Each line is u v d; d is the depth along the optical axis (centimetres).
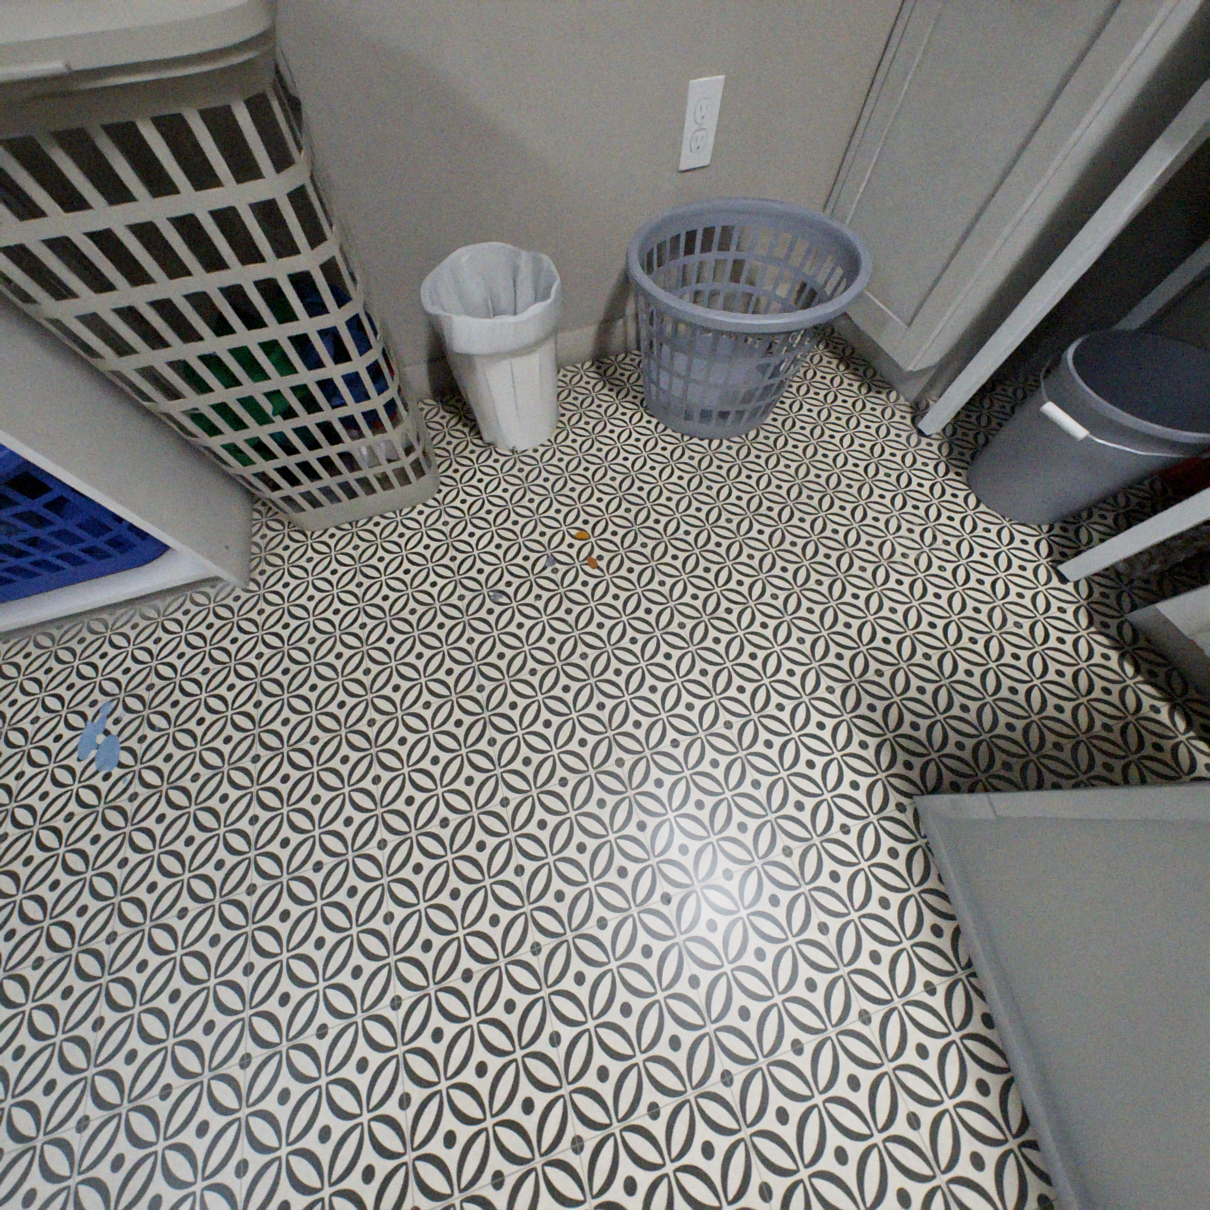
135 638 79.3
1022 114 63.2
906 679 71.1
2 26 31.6
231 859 62.4
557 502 90.7
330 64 60.6
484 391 82.9
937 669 71.7
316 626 79.2
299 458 72.3
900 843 60.5
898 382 101.8
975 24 65.2
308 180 46.4
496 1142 48.6
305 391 63.6
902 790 63.6
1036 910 47.6
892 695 70.0
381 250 80.2
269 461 71.2
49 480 60.0
